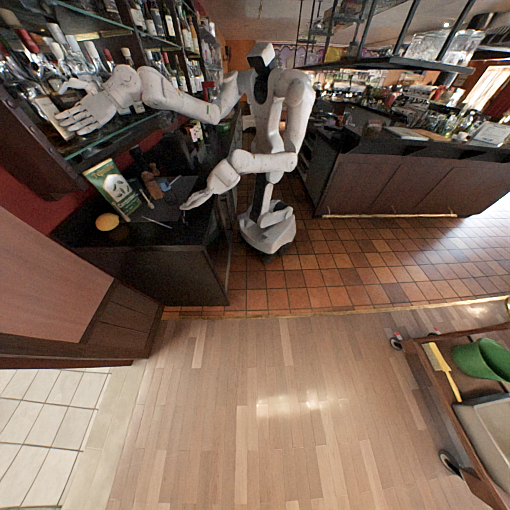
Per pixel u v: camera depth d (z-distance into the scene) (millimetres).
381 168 1457
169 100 521
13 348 407
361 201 1787
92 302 690
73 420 812
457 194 1709
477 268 1532
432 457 713
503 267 1531
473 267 1542
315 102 2536
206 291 1008
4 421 774
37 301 485
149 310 1103
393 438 780
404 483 661
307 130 2354
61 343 544
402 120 2519
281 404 904
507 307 531
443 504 608
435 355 801
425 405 864
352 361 1045
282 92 618
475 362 709
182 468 718
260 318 1246
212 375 1001
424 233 1892
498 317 1188
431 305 1287
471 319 1192
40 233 503
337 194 1702
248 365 1040
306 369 1022
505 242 1786
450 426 788
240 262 1607
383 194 1709
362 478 686
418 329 1165
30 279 470
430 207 1878
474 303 1282
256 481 693
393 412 856
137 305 985
